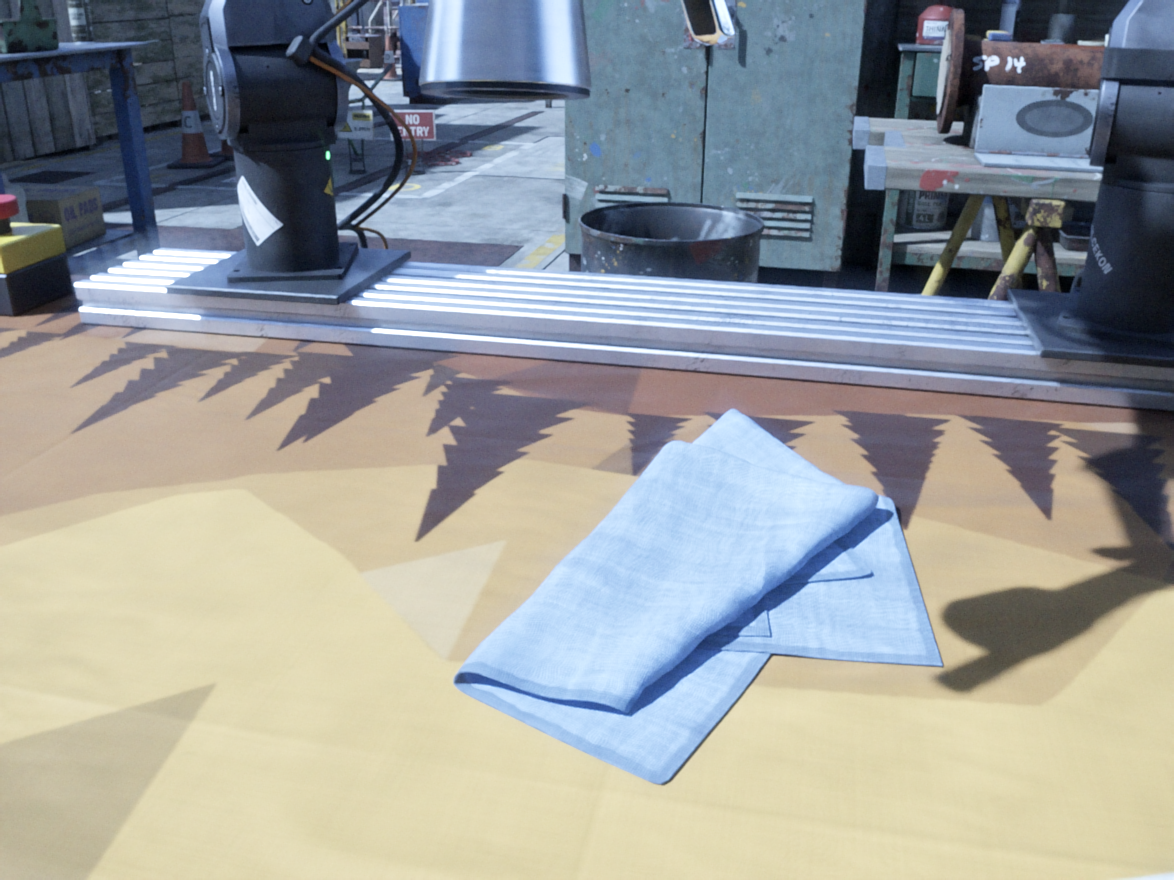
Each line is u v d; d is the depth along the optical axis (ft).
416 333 2.184
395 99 32.210
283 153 2.173
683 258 6.148
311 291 2.186
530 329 2.121
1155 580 1.360
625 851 0.932
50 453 1.711
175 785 1.001
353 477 1.636
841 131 11.050
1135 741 1.065
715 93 11.202
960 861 0.918
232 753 1.045
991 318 2.108
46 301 2.515
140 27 24.175
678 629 1.179
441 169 19.967
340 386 2.003
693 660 1.193
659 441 1.772
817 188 11.350
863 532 1.467
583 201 12.036
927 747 1.060
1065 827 0.954
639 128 11.547
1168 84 1.783
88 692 1.131
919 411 1.903
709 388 2.004
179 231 14.955
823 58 10.798
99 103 23.116
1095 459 1.714
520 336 2.151
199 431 1.799
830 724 1.095
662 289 2.292
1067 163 5.324
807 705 1.124
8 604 1.290
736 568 1.315
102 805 0.973
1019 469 1.677
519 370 2.090
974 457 1.719
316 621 1.267
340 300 2.163
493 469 1.666
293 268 2.276
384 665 1.186
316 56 2.138
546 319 2.105
